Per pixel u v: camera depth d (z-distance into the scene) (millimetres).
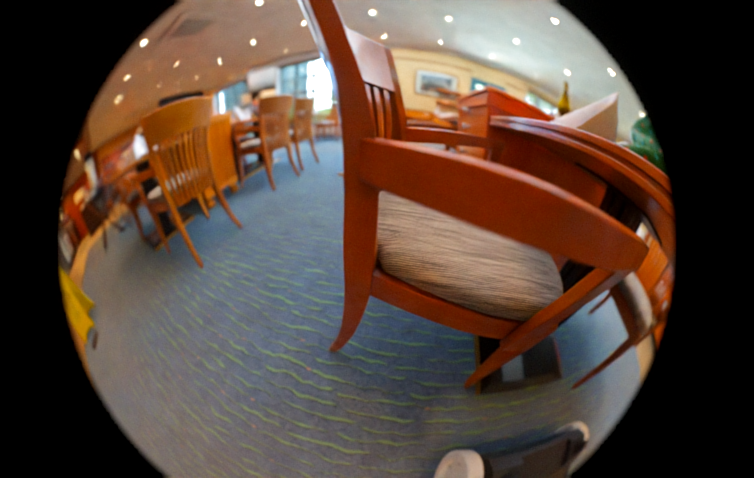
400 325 666
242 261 872
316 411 400
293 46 2735
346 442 326
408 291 279
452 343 599
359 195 208
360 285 321
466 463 166
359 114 147
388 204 384
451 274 245
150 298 544
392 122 429
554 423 197
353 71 116
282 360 522
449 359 549
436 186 126
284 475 190
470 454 194
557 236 79
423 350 584
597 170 139
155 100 1807
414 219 338
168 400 225
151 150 353
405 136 447
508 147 486
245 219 1196
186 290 662
